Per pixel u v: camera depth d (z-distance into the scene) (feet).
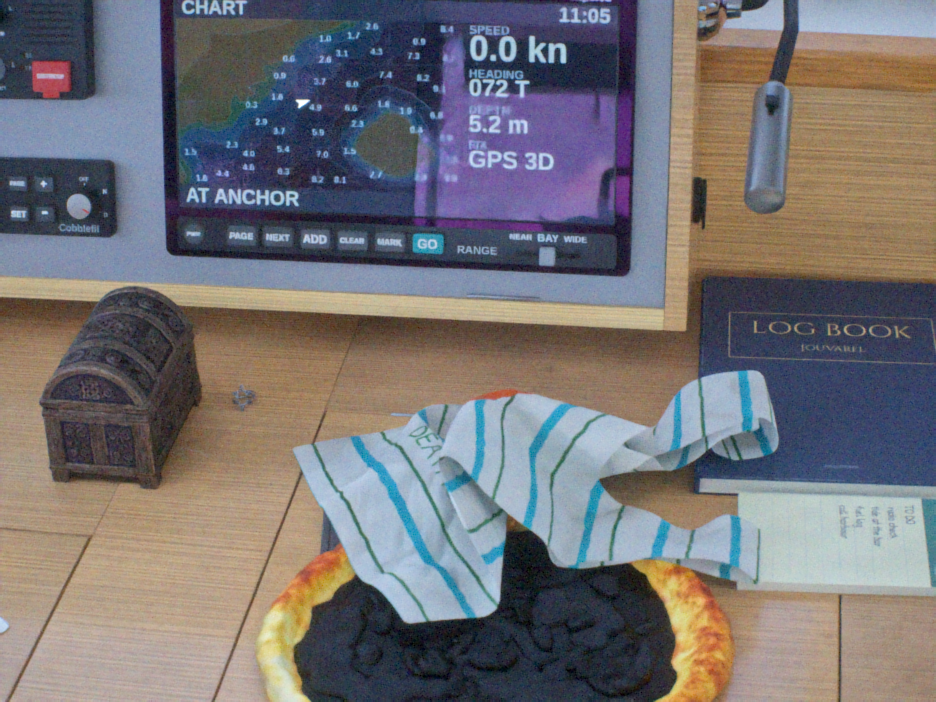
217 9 5.009
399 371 5.260
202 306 5.600
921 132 5.255
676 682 4.096
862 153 5.318
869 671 4.143
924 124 5.241
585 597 4.358
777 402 4.960
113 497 4.807
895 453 4.743
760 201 4.566
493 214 5.039
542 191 5.001
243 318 5.532
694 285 5.596
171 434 4.931
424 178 5.043
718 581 4.436
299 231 5.140
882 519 4.559
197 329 5.490
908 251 5.453
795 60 5.152
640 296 5.079
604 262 5.028
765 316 5.326
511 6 4.880
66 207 5.172
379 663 4.194
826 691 4.095
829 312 5.332
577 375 5.209
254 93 5.055
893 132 5.269
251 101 5.063
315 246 5.135
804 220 5.457
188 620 4.386
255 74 5.040
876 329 5.246
